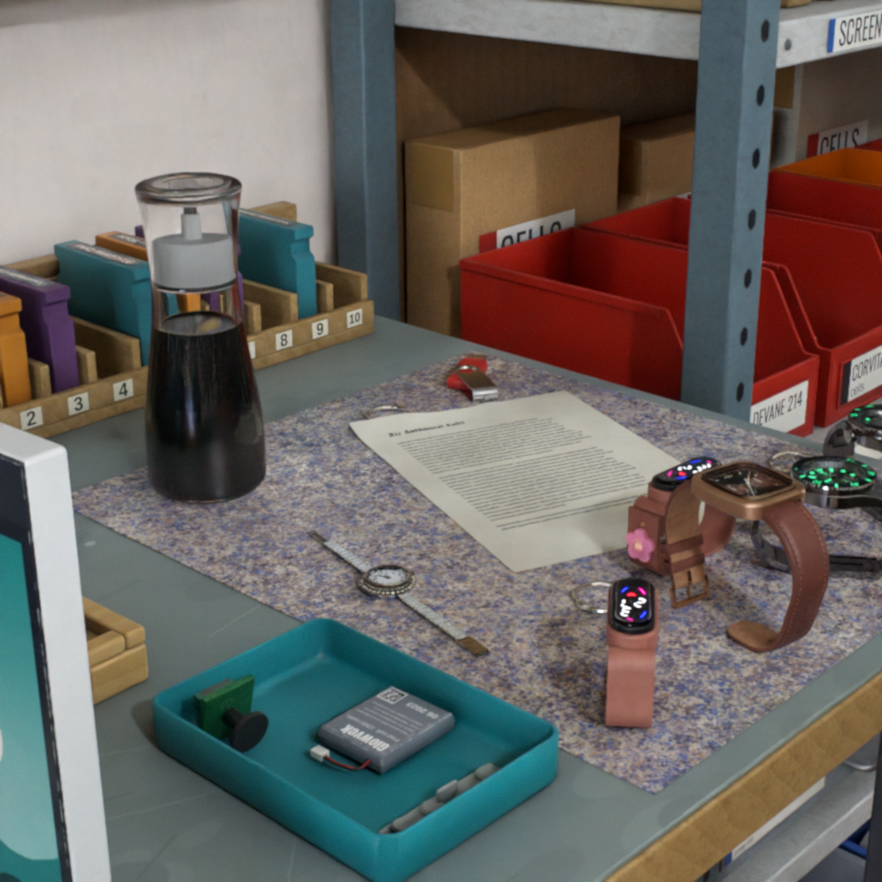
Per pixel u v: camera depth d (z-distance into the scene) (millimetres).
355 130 1179
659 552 734
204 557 769
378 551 774
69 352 929
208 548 779
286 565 761
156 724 605
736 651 679
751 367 1025
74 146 1052
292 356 1048
